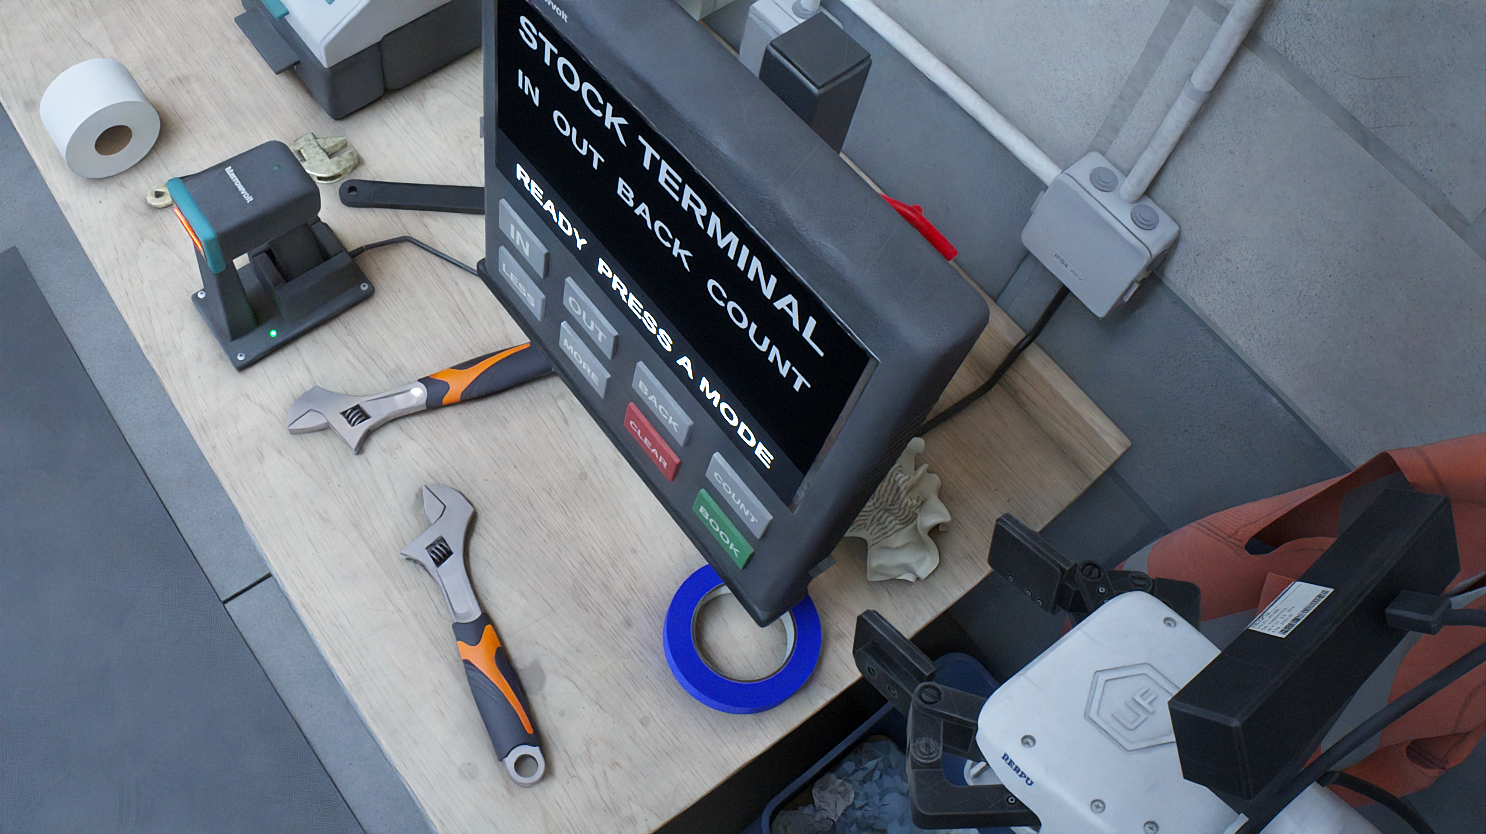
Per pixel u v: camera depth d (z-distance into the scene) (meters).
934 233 0.893
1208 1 0.708
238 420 1.102
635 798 0.887
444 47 1.283
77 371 2.152
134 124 1.235
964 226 1.031
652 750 0.906
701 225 0.671
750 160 0.612
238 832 1.689
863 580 0.965
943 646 1.397
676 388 0.811
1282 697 0.296
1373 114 0.629
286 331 1.134
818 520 0.716
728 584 0.887
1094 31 0.806
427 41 1.261
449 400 1.081
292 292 1.107
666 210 0.700
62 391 2.131
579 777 0.900
